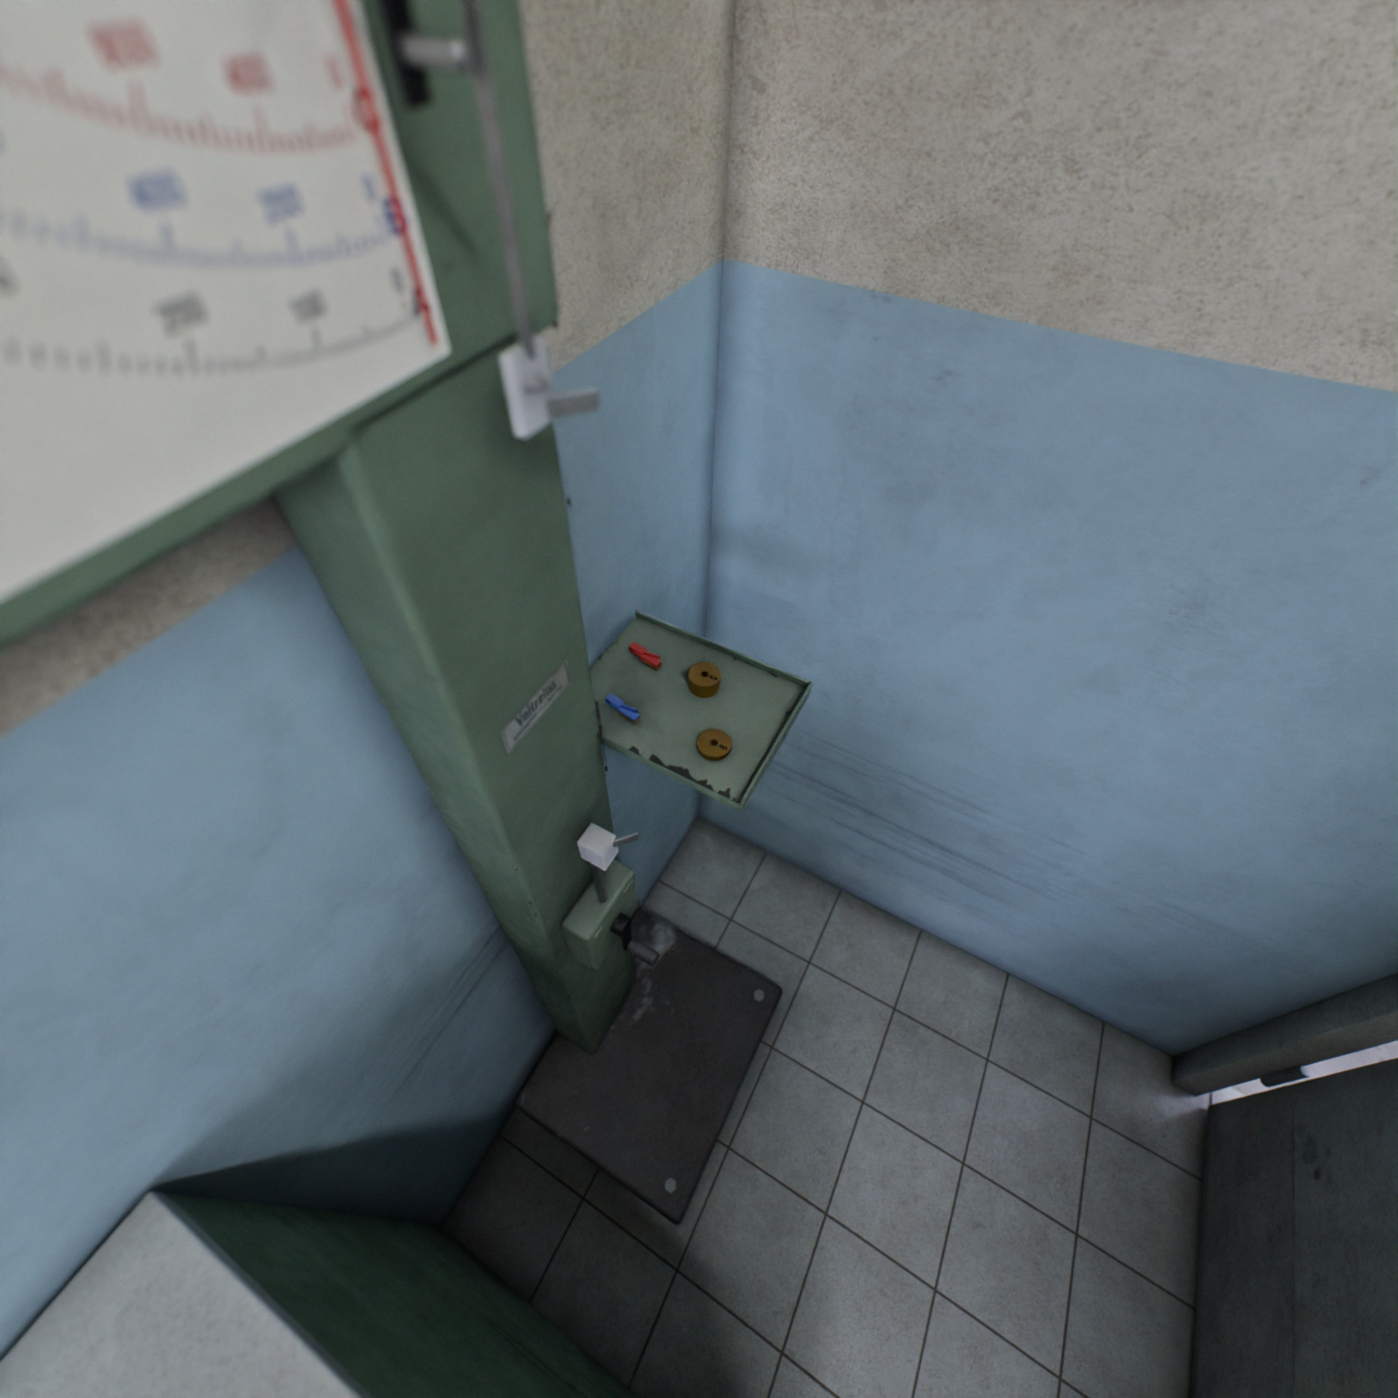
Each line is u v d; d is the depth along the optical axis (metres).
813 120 0.656
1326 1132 1.073
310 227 0.274
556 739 0.644
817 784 1.401
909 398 0.785
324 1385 0.477
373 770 0.590
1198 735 0.891
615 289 0.630
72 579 0.249
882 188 0.664
